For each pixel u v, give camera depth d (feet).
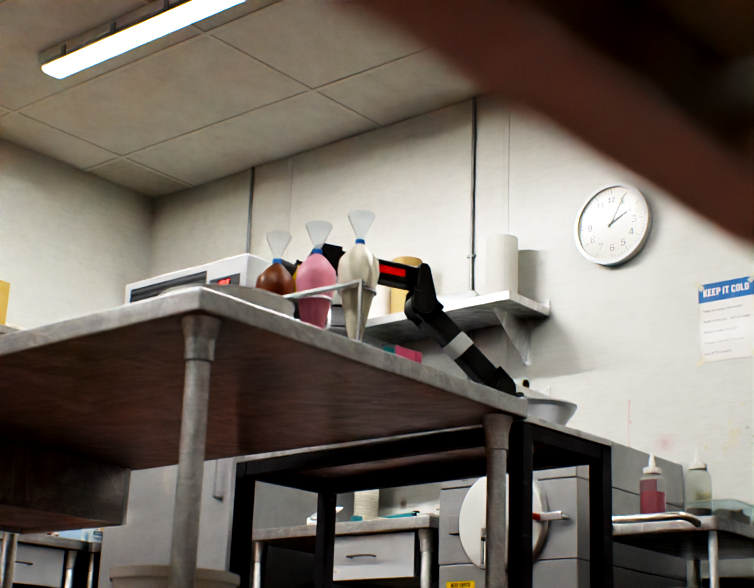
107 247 22.185
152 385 8.979
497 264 17.345
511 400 9.381
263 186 21.392
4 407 9.792
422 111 19.432
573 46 1.236
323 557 11.983
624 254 16.597
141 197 22.914
